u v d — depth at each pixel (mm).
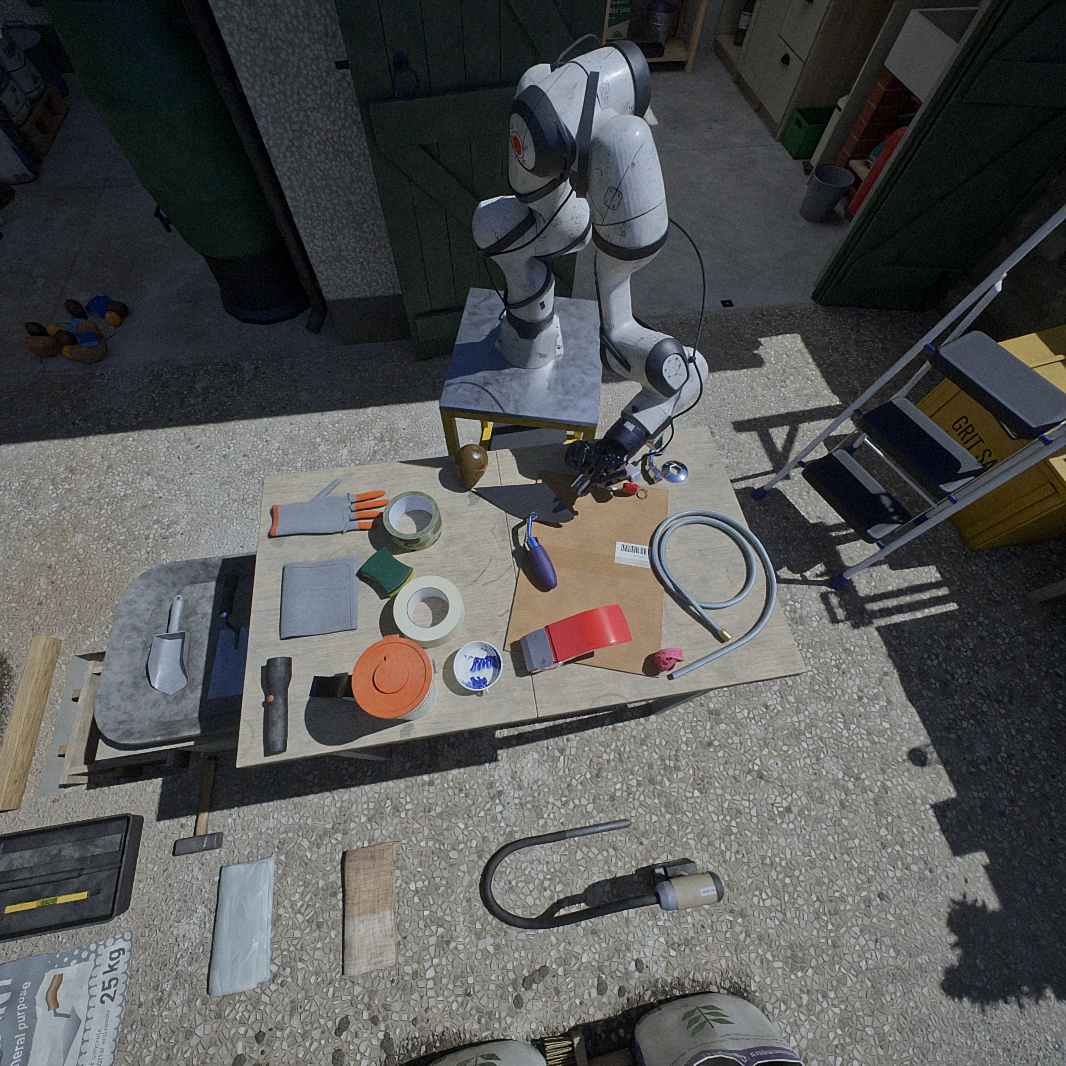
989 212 2213
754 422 2302
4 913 1370
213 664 1294
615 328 939
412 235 1874
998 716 1729
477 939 1408
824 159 3092
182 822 1517
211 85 1727
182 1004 1327
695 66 3959
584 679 916
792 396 2382
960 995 1382
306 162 1741
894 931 1443
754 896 1472
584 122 668
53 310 2505
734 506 1096
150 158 1819
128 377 2318
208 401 2267
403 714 716
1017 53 1726
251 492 2054
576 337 1361
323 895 1444
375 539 1035
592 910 1325
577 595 986
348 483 1095
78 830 1496
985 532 1949
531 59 1532
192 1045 1292
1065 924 1463
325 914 1424
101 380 2305
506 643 938
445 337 2333
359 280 2161
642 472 1131
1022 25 1679
